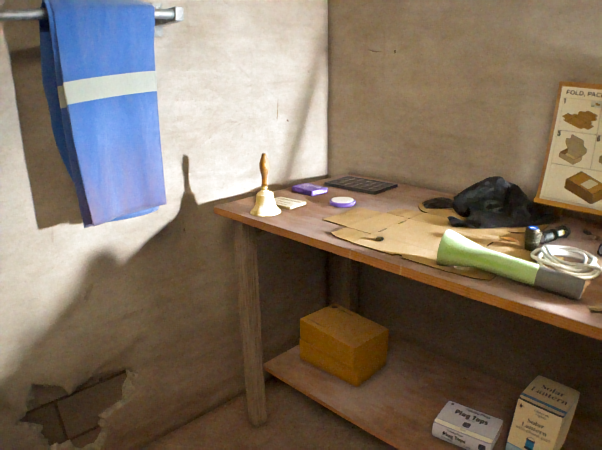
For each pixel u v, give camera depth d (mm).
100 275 1205
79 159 955
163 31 1179
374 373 1493
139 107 1033
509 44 1188
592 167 1011
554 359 1305
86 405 1257
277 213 1220
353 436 1483
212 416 1579
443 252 844
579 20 1037
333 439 1472
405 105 1476
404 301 1675
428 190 1459
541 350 1331
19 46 924
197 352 1508
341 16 1561
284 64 1511
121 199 1061
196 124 1326
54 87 932
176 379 1465
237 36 1354
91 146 967
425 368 1513
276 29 1453
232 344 1616
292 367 1537
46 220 1066
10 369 1058
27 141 992
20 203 1010
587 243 985
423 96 1421
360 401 1363
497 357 1448
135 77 1010
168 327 1403
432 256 924
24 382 1091
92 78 937
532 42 1141
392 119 1524
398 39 1430
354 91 1605
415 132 1474
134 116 1031
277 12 1439
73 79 910
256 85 1449
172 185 1313
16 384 1075
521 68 1183
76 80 915
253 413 1517
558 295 749
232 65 1366
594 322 656
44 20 888
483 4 1206
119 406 1327
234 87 1391
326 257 1891
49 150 1035
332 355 1455
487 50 1238
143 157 1068
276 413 1599
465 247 830
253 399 1492
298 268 1782
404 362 1551
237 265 1358
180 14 1075
